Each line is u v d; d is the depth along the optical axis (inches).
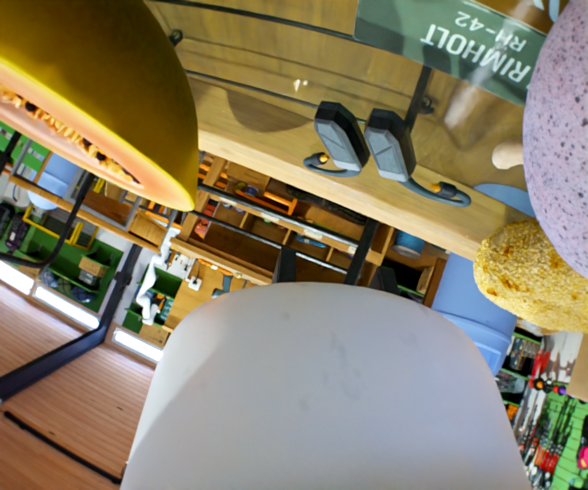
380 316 2.72
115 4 4.12
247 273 90.58
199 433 2.03
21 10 3.21
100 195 95.23
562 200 2.59
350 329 2.56
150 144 4.88
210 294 116.03
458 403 2.29
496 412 2.48
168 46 5.21
